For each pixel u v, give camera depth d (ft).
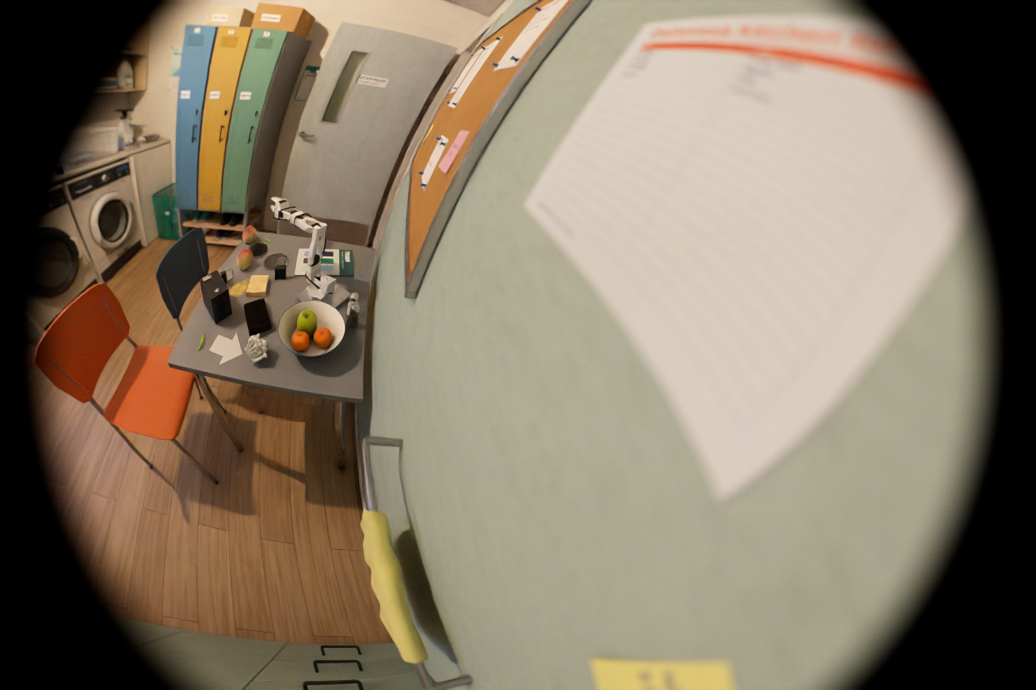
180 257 1.739
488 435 0.666
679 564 0.237
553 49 0.663
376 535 0.948
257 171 4.146
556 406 0.492
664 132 0.326
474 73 1.588
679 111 0.292
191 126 1.903
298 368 2.243
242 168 3.584
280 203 2.261
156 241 3.030
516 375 0.604
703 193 0.283
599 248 0.447
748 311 0.237
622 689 0.176
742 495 0.204
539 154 0.641
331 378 2.402
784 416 0.181
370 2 2.472
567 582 0.378
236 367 1.780
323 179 5.828
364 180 6.395
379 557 0.880
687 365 0.300
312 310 2.621
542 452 0.503
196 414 2.493
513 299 0.651
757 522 0.175
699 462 0.265
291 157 4.852
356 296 2.892
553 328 0.526
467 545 0.694
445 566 0.820
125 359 1.591
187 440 2.122
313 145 4.937
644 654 0.199
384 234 4.504
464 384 0.807
